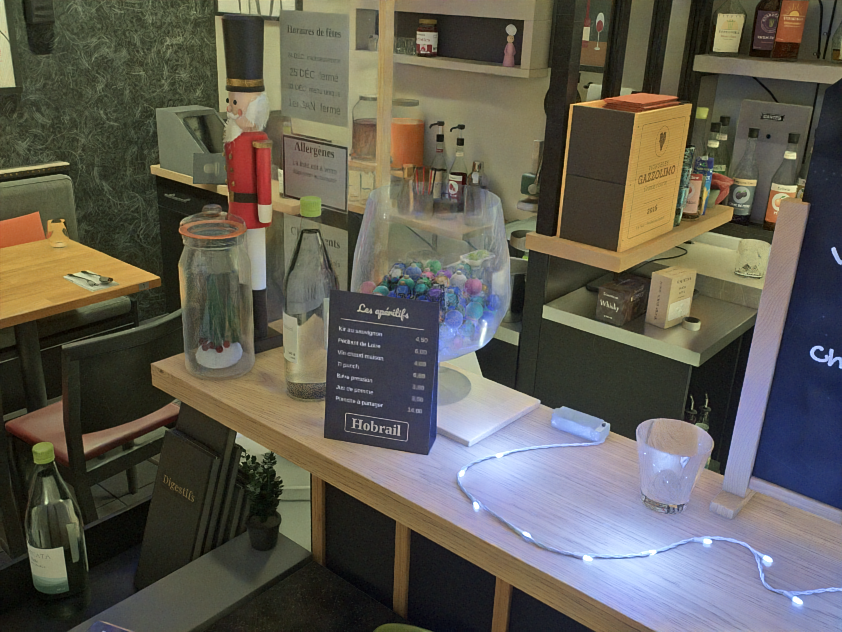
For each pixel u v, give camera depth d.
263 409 1.230
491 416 1.215
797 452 0.984
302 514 1.772
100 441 2.478
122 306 3.589
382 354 1.108
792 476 0.996
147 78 4.005
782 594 0.894
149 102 4.047
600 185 1.993
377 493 1.065
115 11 3.794
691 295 2.087
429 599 1.225
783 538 0.986
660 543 0.968
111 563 1.501
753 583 0.908
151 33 3.958
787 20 2.299
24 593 1.393
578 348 2.143
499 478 1.083
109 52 3.824
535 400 1.268
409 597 1.254
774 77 2.333
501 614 1.119
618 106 1.986
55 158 3.764
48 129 3.704
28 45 3.542
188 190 3.999
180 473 1.373
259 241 1.355
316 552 1.367
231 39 1.237
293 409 1.234
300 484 1.712
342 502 1.302
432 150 3.508
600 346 2.098
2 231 3.413
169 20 4.011
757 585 0.906
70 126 3.777
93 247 4.026
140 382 2.386
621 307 2.039
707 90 2.626
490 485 1.067
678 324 2.087
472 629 1.180
